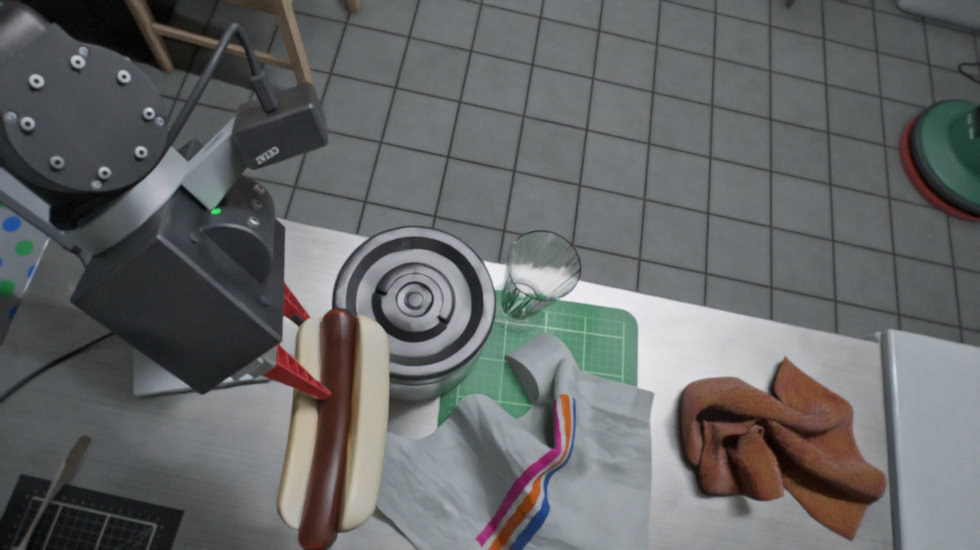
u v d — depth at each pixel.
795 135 2.070
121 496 0.673
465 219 1.814
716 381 0.776
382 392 0.405
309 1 2.011
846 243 1.950
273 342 0.328
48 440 0.685
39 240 0.758
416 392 0.685
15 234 0.757
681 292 1.821
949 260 1.977
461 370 0.662
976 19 2.307
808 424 0.750
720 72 2.122
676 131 2.015
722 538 0.739
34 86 0.234
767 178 1.996
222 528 0.677
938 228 2.014
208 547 0.669
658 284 1.820
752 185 1.980
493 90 1.980
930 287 1.934
